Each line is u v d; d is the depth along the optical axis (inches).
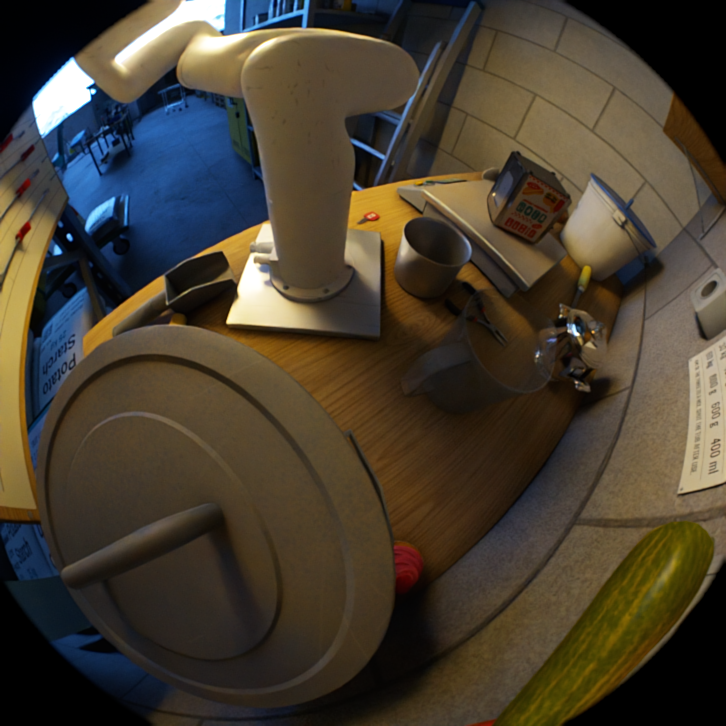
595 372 15.30
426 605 7.88
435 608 7.36
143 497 3.10
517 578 6.17
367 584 3.10
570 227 19.43
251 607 2.70
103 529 2.59
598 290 19.61
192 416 3.87
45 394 16.80
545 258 14.66
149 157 84.20
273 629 2.60
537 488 10.78
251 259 14.28
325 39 2.92
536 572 5.74
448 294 15.59
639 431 6.65
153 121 128.70
